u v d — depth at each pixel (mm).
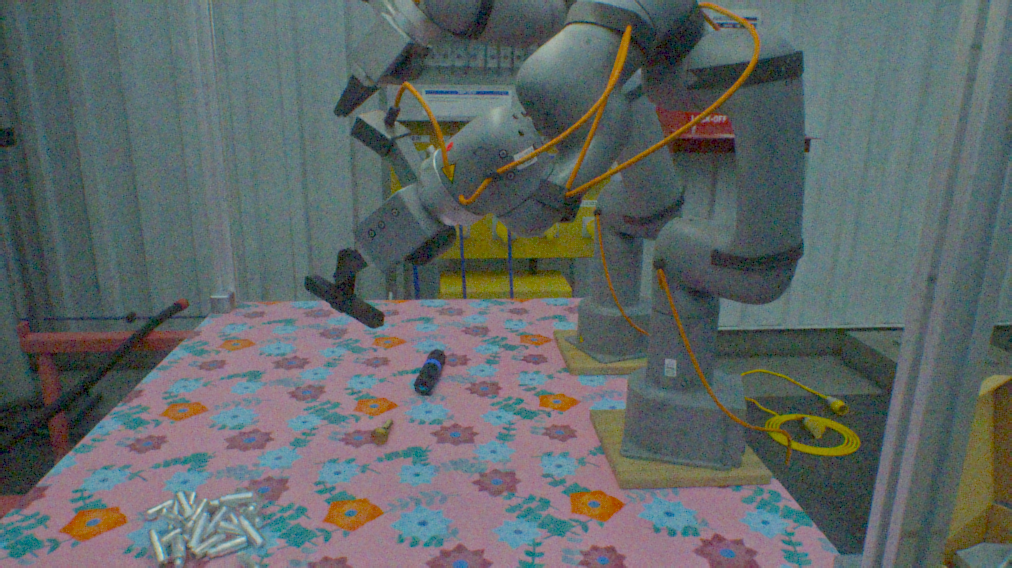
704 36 692
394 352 1207
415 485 806
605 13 651
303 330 1309
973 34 463
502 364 1162
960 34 473
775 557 691
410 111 2371
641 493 797
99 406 2699
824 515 765
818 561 686
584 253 2653
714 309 811
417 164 696
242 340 1254
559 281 2637
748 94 642
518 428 945
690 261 769
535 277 2688
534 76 646
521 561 680
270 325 1334
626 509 766
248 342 1245
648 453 843
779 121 649
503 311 1436
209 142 1351
